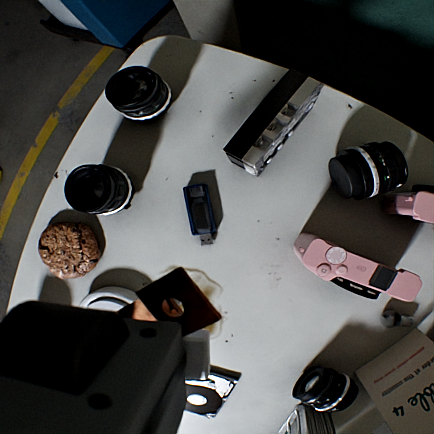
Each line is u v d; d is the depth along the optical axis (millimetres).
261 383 327
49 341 67
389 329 305
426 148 283
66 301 345
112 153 322
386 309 303
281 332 318
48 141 1092
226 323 324
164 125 313
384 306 303
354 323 309
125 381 71
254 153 234
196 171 314
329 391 262
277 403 327
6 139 1119
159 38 304
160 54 306
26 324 71
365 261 232
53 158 1094
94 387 65
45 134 1091
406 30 422
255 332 322
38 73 1077
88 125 323
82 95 1060
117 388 67
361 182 246
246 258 316
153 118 298
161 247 325
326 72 789
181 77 306
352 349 311
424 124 746
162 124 313
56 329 71
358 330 309
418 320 300
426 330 299
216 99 305
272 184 306
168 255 324
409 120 784
